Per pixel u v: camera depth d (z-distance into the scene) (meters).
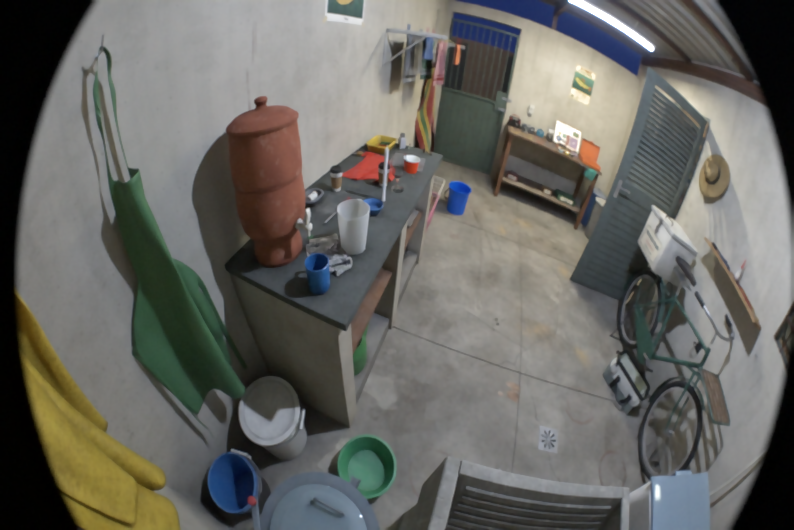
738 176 0.720
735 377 0.638
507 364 1.767
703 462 0.689
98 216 0.328
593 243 2.198
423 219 2.095
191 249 0.704
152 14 0.258
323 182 1.372
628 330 2.109
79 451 0.122
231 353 1.016
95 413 0.238
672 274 1.426
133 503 0.206
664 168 1.519
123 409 0.443
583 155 2.911
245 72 0.683
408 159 1.582
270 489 1.047
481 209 3.210
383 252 1.034
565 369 1.766
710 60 0.704
